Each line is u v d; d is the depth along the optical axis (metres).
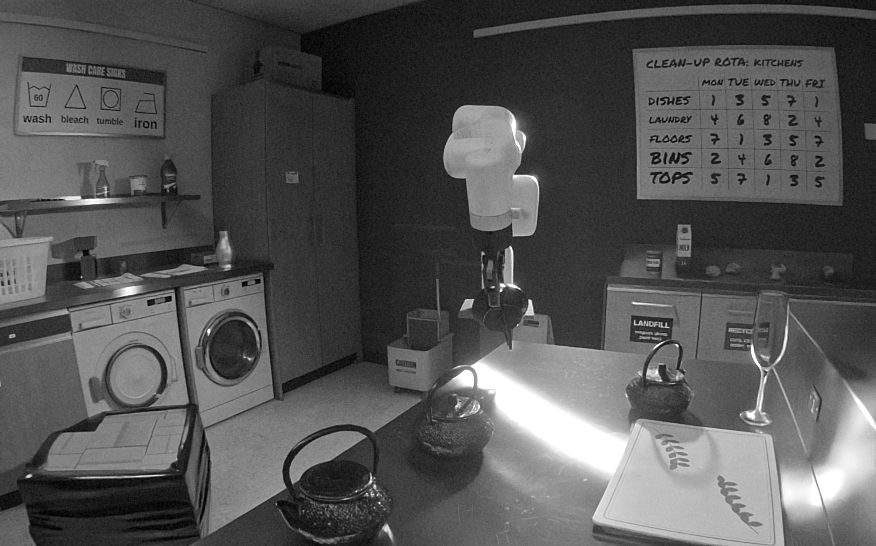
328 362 3.429
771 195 2.295
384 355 3.710
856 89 1.962
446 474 0.600
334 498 0.445
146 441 1.475
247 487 1.981
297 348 3.148
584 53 2.706
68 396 1.771
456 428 0.629
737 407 0.732
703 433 0.641
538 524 0.486
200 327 2.496
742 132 2.328
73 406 1.790
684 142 2.496
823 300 1.758
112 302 2.026
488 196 0.809
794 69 2.121
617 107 2.663
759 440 0.594
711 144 2.423
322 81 3.690
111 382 2.006
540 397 0.846
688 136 2.480
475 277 3.256
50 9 1.952
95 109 2.327
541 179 2.951
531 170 2.974
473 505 0.529
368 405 2.956
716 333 2.005
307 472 0.489
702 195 2.487
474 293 3.275
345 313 3.579
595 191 2.798
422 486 0.572
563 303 2.982
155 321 2.244
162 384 2.254
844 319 0.710
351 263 3.615
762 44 2.195
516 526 0.485
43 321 1.677
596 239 2.832
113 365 2.019
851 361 0.507
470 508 0.523
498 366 1.020
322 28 3.633
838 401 0.458
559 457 0.631
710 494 0.488
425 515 0.511
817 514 0.414
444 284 3.378
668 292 2.097
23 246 1.663
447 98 3.186
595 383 0.898
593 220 2.827
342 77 3.589
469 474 0.599
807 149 2.158
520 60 2.906
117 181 2.522
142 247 2.708
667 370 0.768
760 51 2.200
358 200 3.650
